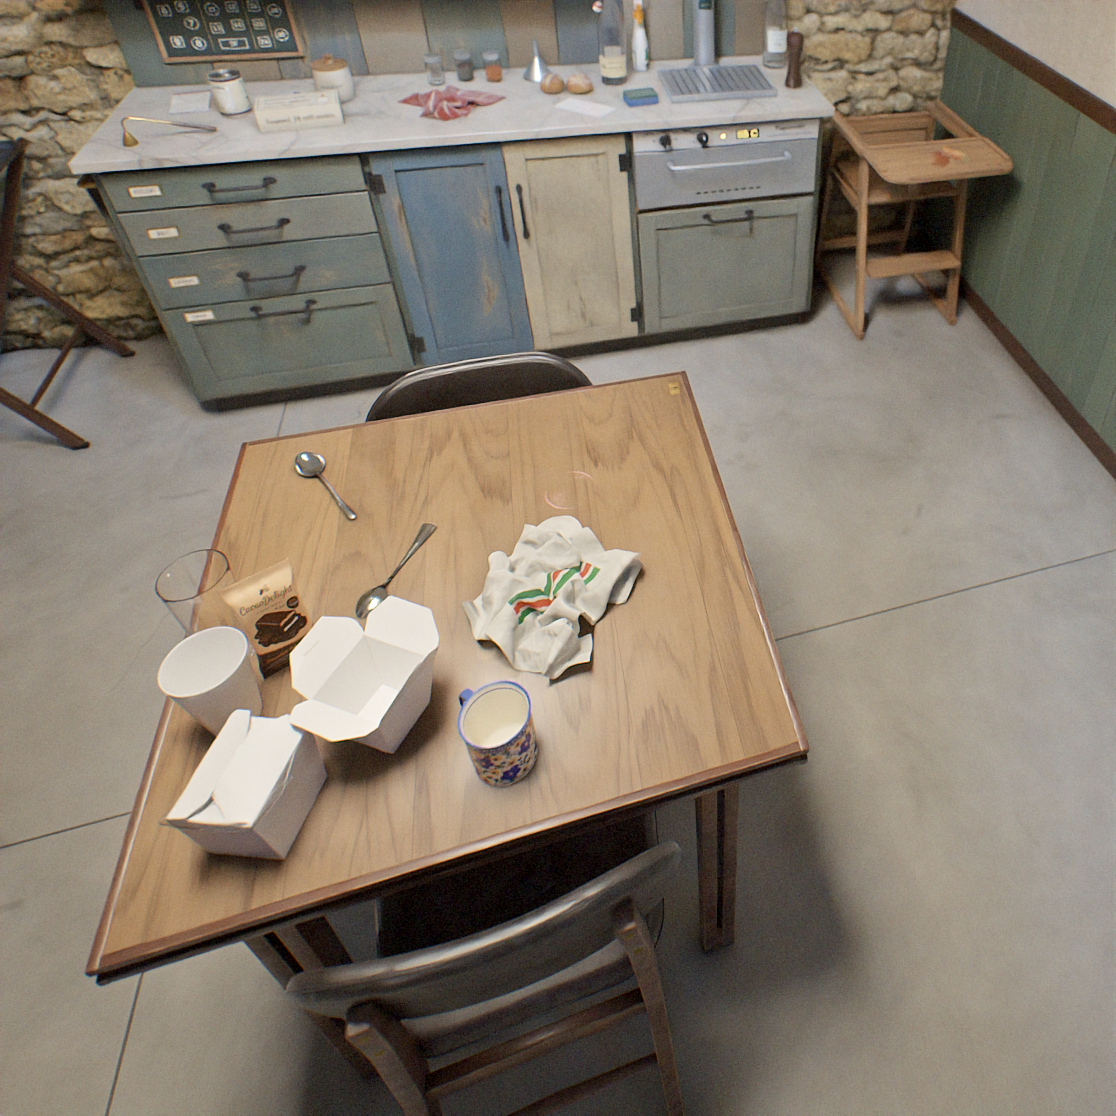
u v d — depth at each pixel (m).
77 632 2.007
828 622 2.144
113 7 2.299
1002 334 3.148
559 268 2.663
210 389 2.507
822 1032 1.476
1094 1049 1.479
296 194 2.270
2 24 2.302
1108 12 2.372
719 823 1.330
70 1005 1.449
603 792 1.010
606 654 1.157
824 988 1.527
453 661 1.136
